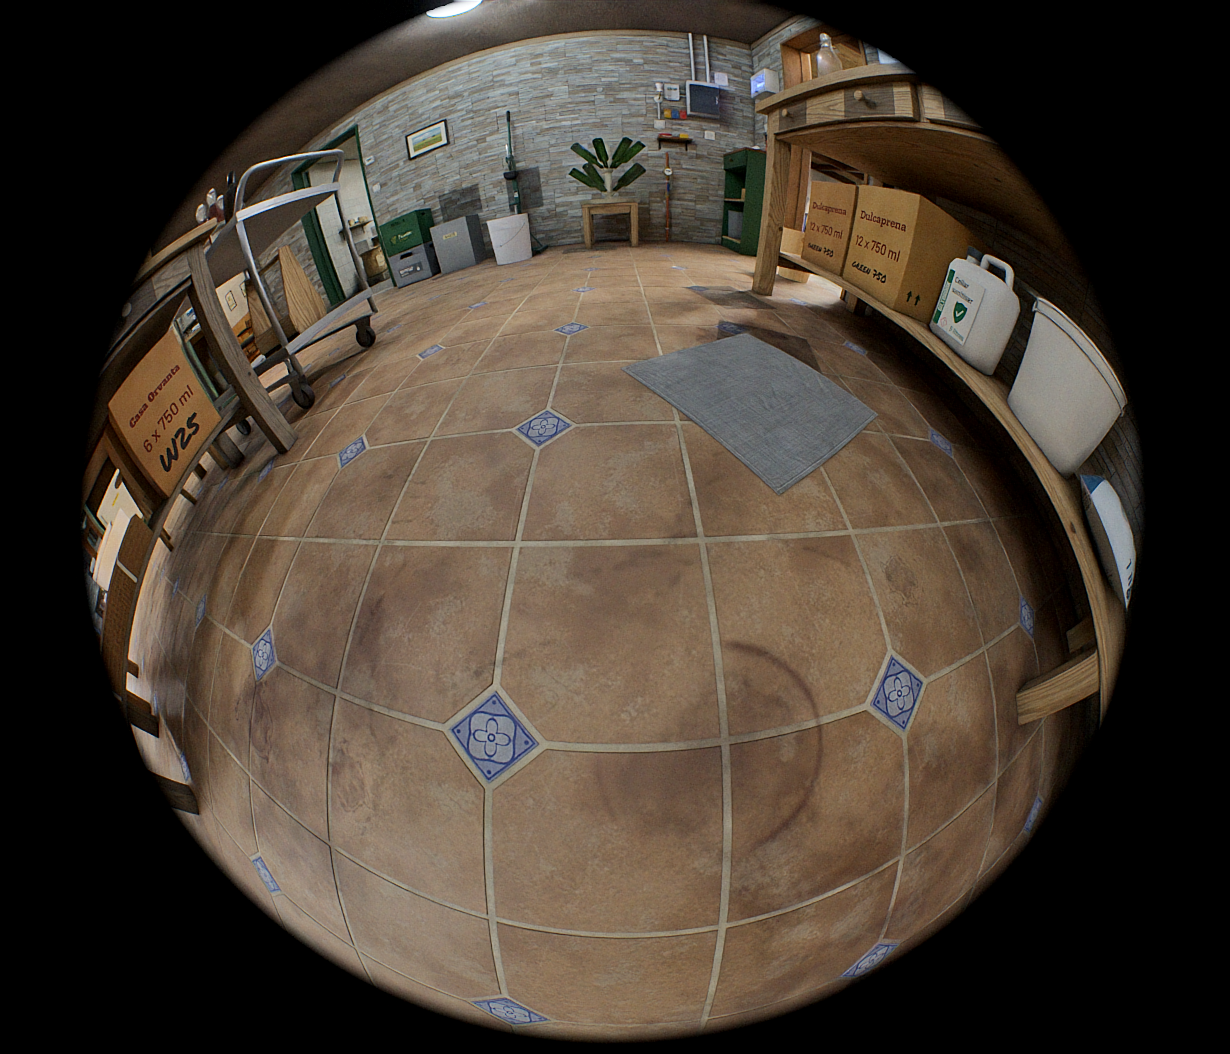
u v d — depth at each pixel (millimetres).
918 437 479
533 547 371
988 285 189
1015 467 410
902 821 127
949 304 322
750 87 708
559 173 1594
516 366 652
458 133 1097
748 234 1618
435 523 400
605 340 707
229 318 2343
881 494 392
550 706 264
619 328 753
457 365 695
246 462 600
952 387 634
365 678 269
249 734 174
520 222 1520
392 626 310
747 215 1494
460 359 716
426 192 1516
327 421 629
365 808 171
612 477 432
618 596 330
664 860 165
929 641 250
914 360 747
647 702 263
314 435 597
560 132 1261
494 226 1486
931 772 151
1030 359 160
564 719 256
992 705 161
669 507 397
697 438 473
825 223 595
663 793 209
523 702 266
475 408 561
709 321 782
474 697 267
